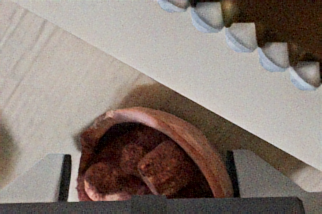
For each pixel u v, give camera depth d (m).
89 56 0.230
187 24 0.089
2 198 0.220
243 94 0.095
